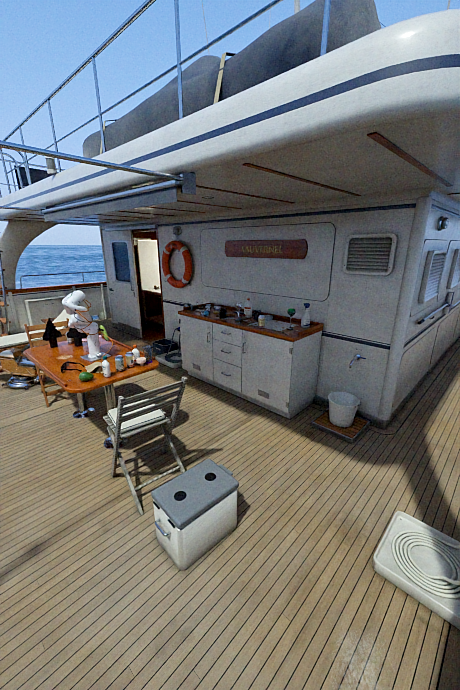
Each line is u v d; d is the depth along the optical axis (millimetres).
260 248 3414
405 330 2616
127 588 1582
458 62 887
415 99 925
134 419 2173
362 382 2975
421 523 1874
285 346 2834
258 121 1270
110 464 2467
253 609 1490
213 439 2780
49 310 6231
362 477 2328
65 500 2123
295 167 1640
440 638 1387
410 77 919
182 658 1318
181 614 1471
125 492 2189
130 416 1941
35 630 1416
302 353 2948
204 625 1429
